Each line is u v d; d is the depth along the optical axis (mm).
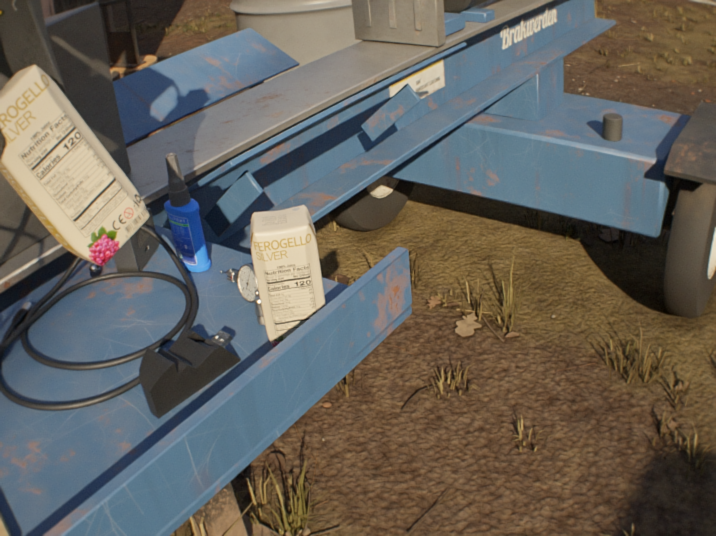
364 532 1227
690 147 1360
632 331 1629
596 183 1523
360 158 1192
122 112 985
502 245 2015
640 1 4812
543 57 1629
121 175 360
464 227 2119
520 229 2083
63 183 334
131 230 366
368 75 1077
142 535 397
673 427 1344
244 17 2473
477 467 1335
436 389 1536
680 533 1127
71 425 497
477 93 1429
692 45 3737
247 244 979
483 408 1471
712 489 1197
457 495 1281
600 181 1515
